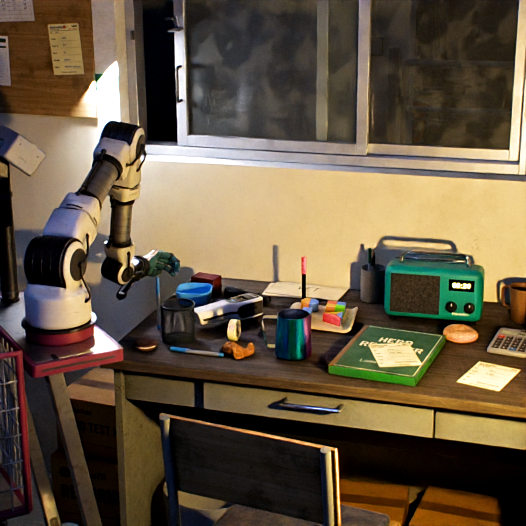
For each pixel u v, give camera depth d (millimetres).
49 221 2754
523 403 2652
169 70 5608
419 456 3522
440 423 2771
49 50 3496
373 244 3374
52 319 2692
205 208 3504
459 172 3308
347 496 3411
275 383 2808
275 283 3466
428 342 2954
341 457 3604
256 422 3601
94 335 2772
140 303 3665
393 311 3160
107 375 3674
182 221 3539
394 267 3130
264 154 3472
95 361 2667
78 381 3631
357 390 2747
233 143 3500
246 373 2830
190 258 3567
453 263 3143
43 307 2688
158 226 3569
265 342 2926
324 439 3604
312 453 2306
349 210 3367
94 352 2671
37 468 3208
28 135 3616
